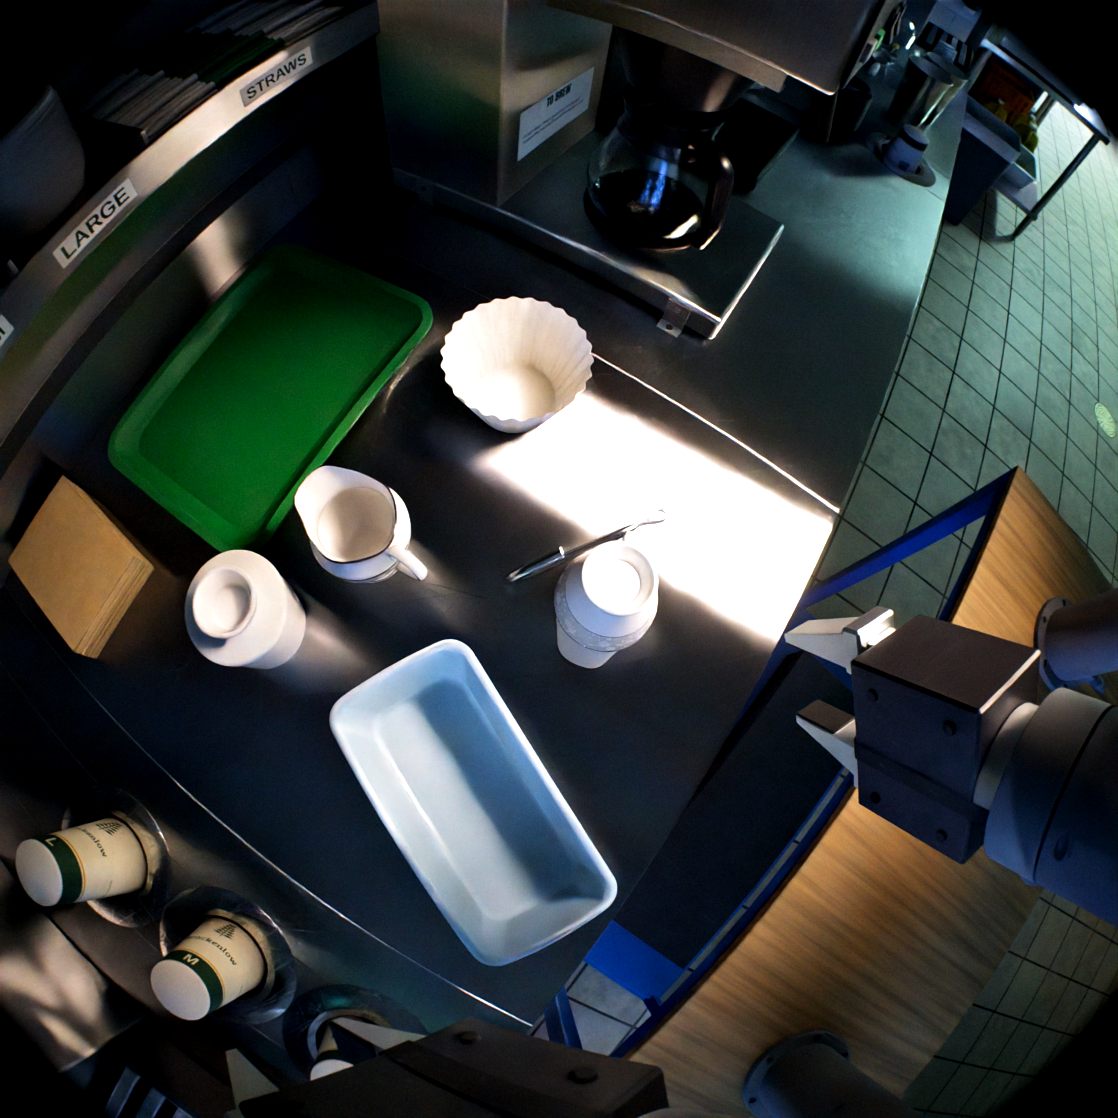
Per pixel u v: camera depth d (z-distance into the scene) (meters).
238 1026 0.464
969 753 0.198
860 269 0.768
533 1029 1.259
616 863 0.549
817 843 0.548
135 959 0.468
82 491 0.580
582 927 0.531
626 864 0.550
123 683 0.548
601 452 0.653
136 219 0.512
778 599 0.628
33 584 0.517
